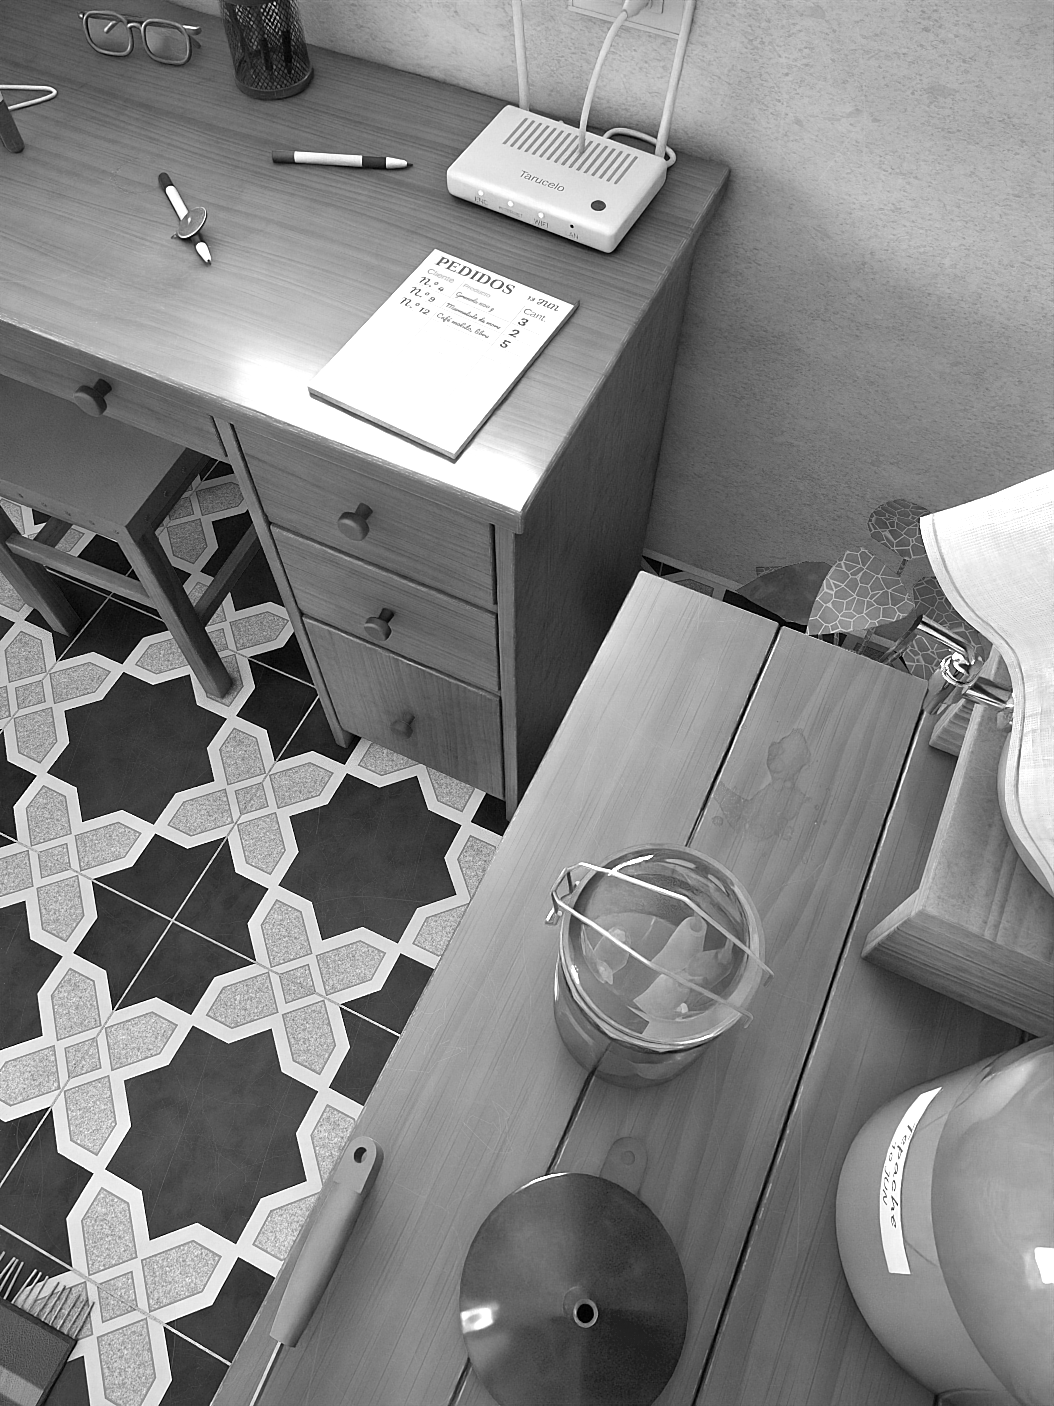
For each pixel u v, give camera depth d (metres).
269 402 0.856
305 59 1.047
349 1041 1.344
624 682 0.708
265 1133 1.291
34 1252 1.228
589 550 1.191
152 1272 1.218
